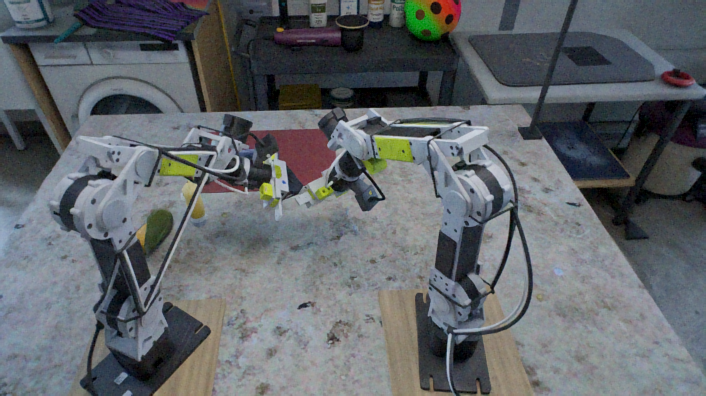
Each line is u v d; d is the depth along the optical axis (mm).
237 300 986
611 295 1007
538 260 1079
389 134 771
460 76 2597
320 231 1141
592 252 1099
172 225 1151
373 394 837
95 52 1807
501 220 1177
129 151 647
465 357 869
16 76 1858
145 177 681
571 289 1018
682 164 2125
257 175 953
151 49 1814
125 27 1731
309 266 1058
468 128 672
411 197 1239
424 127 751
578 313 971
